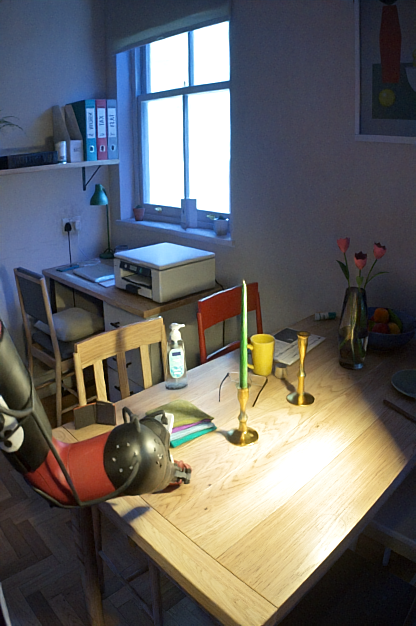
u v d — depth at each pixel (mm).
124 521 978
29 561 1908
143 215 3281
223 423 1331
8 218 2915
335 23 1898
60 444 735
